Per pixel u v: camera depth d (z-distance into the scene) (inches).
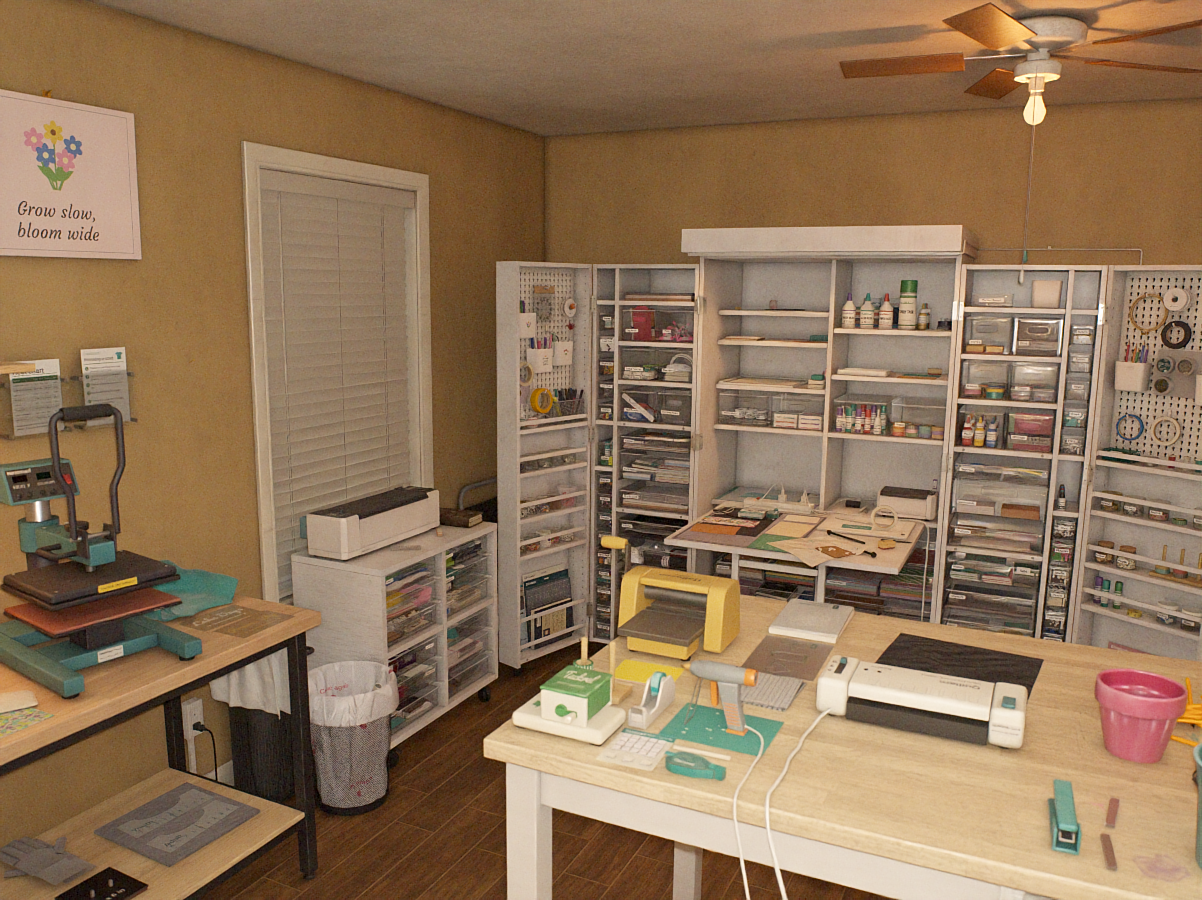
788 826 56.60
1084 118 146.88
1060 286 133.29
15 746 72.22
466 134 163.62
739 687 66.51
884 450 167.30
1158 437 129.16
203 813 103.60
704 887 106.55
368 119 140.55
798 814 56.38
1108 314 129.69
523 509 159.83
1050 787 59.43
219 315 118.66
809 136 165.74
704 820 61.05
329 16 105.04
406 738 133.98
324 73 131.40
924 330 151.52
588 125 174.66
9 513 96.04
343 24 108.28
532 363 158.05
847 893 105.48
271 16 104.94
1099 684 63.51
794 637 85.66
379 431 152.27
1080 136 147.51
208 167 115.02
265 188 123.75
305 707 103.75
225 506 122.21
